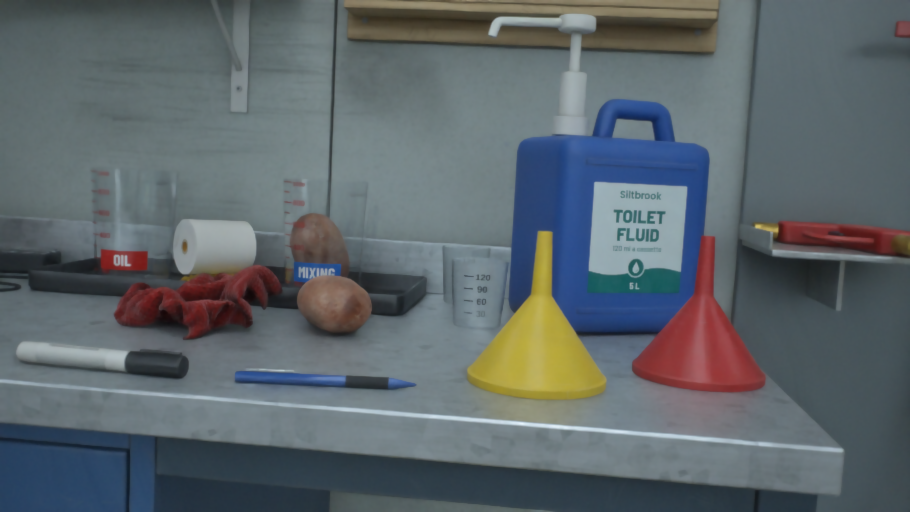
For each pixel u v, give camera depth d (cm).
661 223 94.5
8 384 64.0
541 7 108.7
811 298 111.7
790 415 65.6
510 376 67.4
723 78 114.3
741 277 114.7
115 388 63.3
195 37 121.5
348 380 66.7
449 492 63.2
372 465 63.6
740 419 63.8
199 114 122.4
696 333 74.2
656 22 110.1
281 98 120.9
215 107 122.1
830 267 104.7
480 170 118.8
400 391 66.6
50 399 63.8
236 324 86.2
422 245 118.8
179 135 123.0
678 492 61.4
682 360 73.3
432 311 104.4
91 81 123.7
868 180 111.9
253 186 122.5
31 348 68.6
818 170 112.5
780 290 114.3
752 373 73.6
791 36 111.4
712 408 66.5
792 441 59.0
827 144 112.1
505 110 117.7
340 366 73.7
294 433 62.0
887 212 112.0
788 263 113.9
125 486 68.2
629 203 93.0
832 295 103.3
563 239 91.5
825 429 115.3
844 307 113.7
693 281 96.7
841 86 111.2
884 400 114.2
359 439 61.5
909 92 110.4
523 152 100.8
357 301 84.8
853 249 105.2
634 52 115.2
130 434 63.5
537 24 95.0
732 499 61.0
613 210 92.4
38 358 68.4
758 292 114.7
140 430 63.2
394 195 120.4
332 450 61.8
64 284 103.4
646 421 61.9
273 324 90.9
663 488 61.4
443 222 120.0
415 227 120.5
